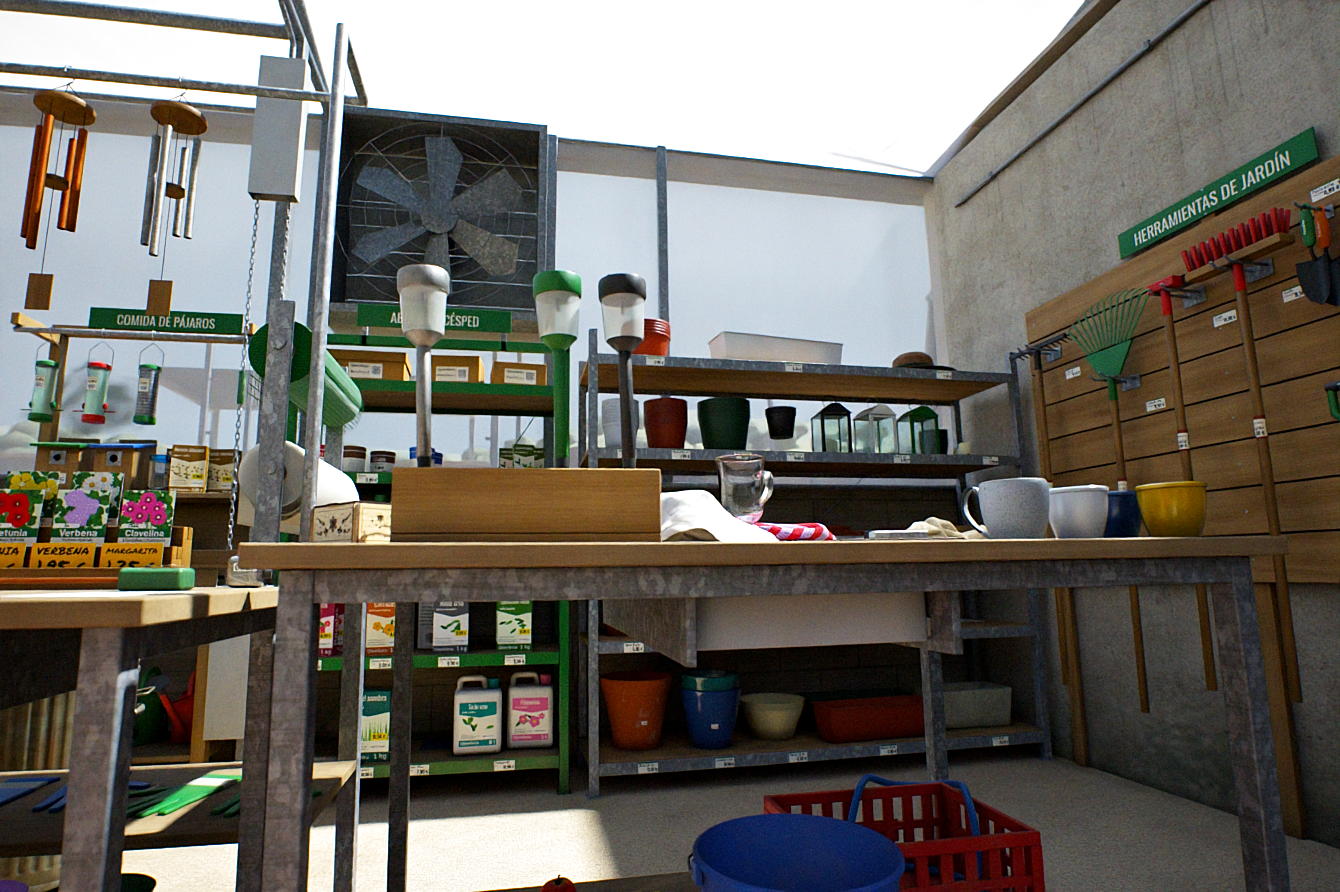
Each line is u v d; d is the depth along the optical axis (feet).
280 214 8.901
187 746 7.965
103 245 10.031
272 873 2.159
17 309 9.678
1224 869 5.985
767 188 12.291
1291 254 6.705
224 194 10.473
